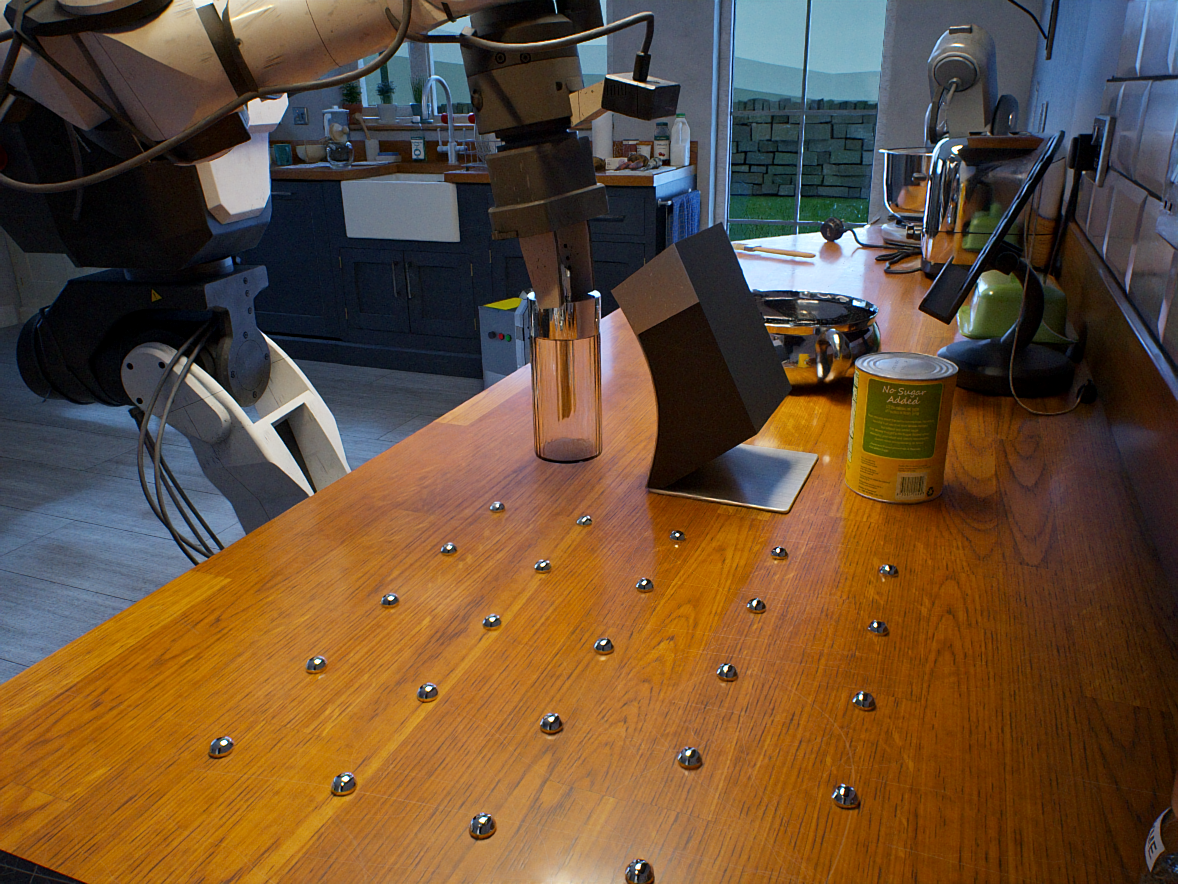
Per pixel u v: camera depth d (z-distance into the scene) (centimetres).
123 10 58.2
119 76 61.8
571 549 64.4
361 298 427.7
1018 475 75.3
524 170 67.8
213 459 106.3
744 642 53.2
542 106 66.4
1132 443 74.9
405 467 79.2
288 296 443.3
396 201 399.9
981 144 142.2
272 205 428.4
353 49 64.1
